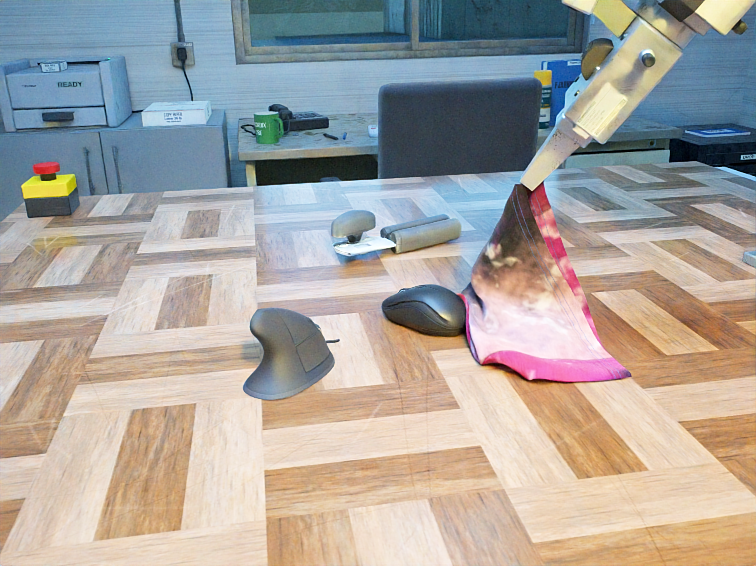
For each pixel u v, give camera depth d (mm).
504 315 702
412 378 634
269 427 564
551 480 494
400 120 1779
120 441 550
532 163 647
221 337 722
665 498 474
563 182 1322
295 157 2276
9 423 577
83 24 2714
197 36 2799
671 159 3035
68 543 445
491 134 1860
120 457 530
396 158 1819
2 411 595
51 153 2425
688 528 447
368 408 588
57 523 462
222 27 2803
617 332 715
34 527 459
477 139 1855
